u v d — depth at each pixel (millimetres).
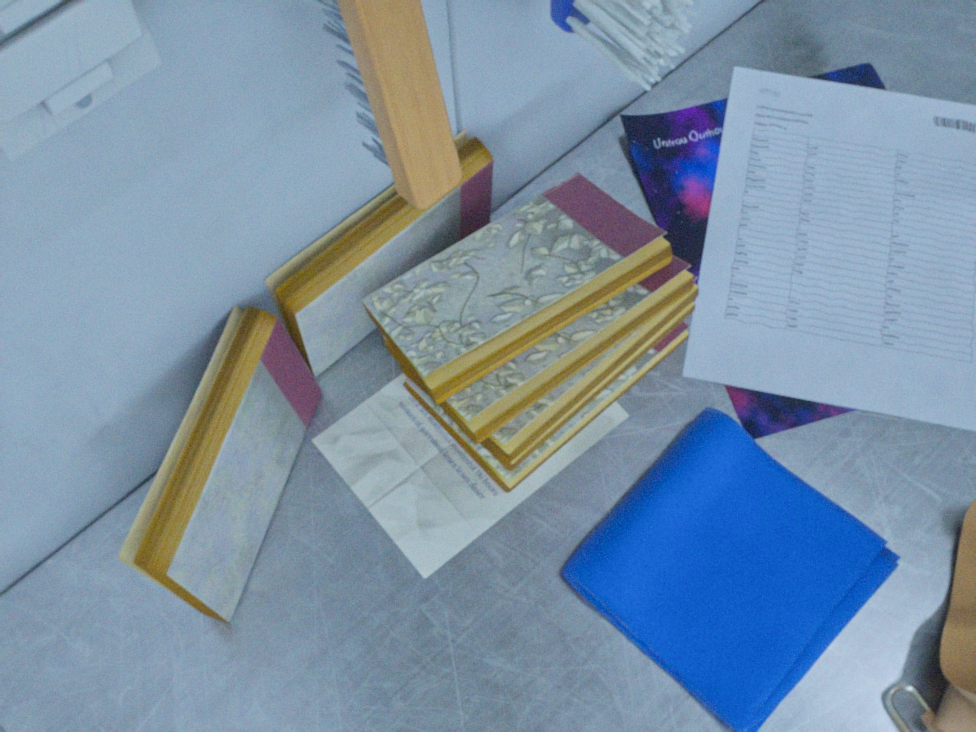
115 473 710
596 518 720
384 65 472
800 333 773
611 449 741
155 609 702
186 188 568
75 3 386
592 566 687
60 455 653
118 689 681
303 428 742
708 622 678
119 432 681
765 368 762
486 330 636
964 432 739
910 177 826
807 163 835
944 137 843
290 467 735
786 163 836
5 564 693
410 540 717
